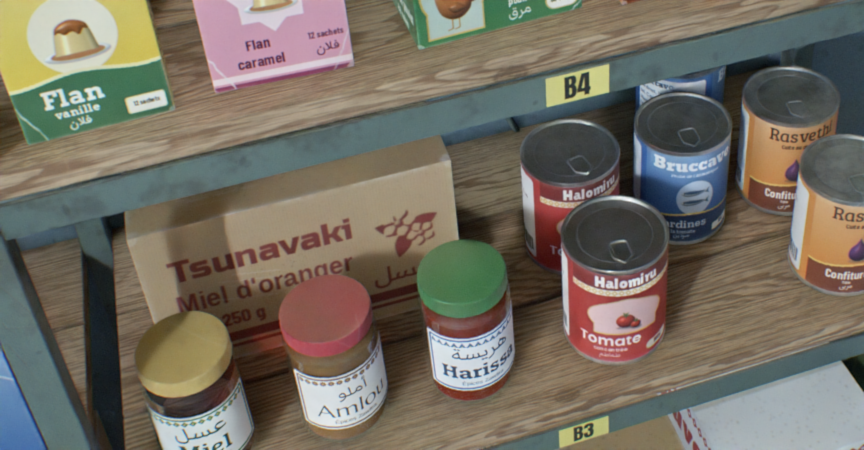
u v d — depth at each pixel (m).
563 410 1.086
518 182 1.328
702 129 1.197
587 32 0.855
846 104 1.571
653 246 1.071
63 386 0.877
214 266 1.075
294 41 0.811
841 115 1.580
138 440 1.078
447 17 0.840
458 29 0.850
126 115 0.796
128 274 1.245
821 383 1.386
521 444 1.089
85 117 0.786
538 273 1.217
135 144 0.783
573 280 1.079
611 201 1.120
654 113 1.220
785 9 0.896
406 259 1.144
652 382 1.105
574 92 0.871
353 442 1.065
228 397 0.997
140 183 0.797
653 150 1.179
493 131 1.407
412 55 0.843
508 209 1.295
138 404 1.110
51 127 0.782
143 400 1.113
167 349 0.989
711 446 1.330
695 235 1.233
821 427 1.338
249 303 1.113
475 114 0.854
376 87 0.818
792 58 1.441
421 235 1.132
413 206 1.108
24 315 0.829
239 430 1.025
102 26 0.754
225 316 1.113
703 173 1.184
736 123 1.390
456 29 0.849
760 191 1.259
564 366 1.121
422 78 0.826
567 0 0.871
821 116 1.203
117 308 1.208
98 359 1.414
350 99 0.817
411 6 0.834
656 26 0.866
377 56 0.844
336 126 0.822
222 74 0.811
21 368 0.855
